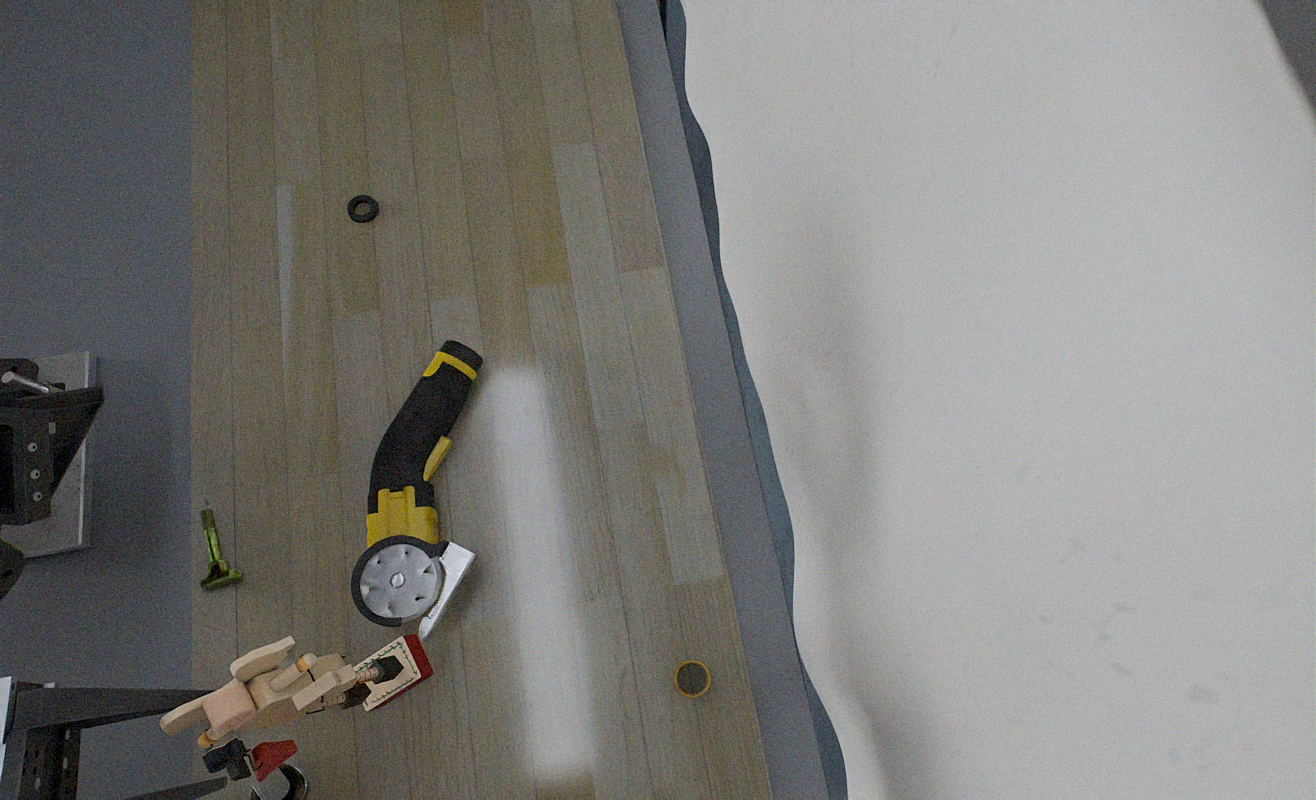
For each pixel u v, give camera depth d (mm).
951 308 335
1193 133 184
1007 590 305
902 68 359
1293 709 188
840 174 458
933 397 359
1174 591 215
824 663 638
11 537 719
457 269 824
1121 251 214
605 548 742
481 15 922
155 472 755
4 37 896
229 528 738
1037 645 297
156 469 756
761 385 773
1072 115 235
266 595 721
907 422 397
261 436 765
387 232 835
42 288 808
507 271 825
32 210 834
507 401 782
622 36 922
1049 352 253
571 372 793
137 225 832
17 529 721
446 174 857
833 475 571
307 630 713
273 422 770
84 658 703
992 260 294
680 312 820
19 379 584
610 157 870
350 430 769
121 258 821
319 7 919
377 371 788
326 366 788
